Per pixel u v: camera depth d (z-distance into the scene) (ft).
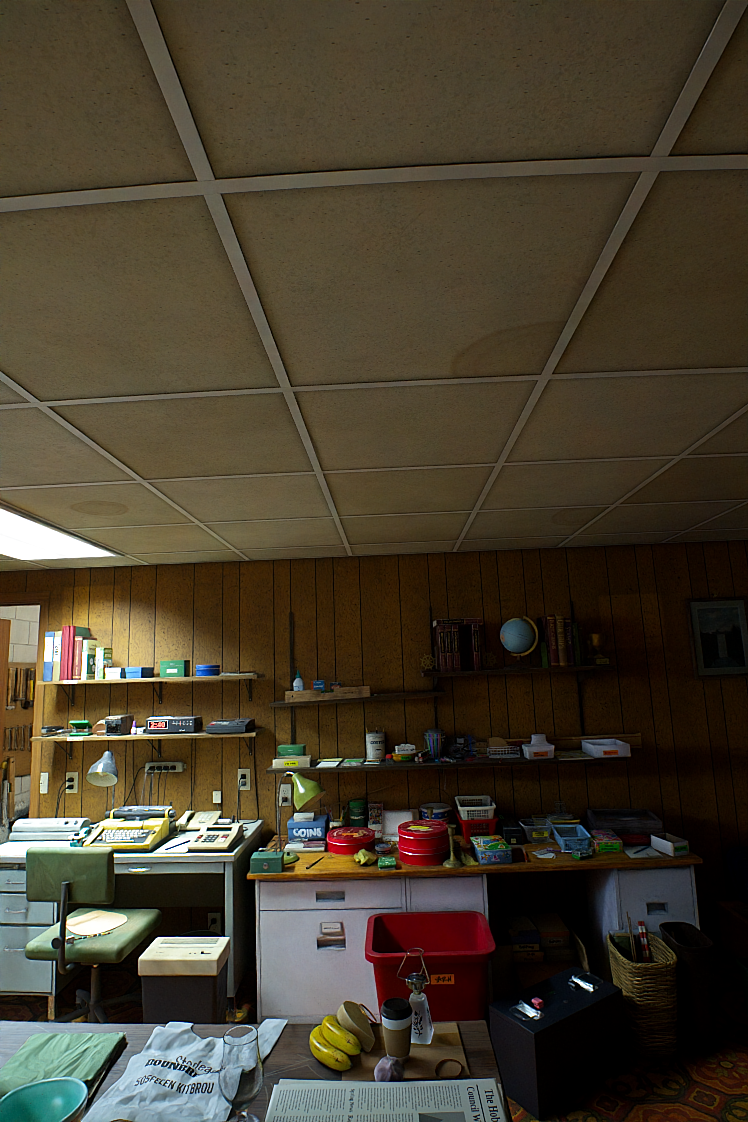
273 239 2.968
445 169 2.564
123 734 10.454
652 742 10.674
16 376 4.199
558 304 3.604
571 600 11.183
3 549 9.626
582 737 10.598
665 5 1.901
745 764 10.543
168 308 3.499
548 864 8.479
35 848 7.749
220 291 3.364
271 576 11.470
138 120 2.269
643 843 9.017
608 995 7.104
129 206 2.705
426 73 2.132
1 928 8.545
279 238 2.963
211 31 1.950
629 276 3.347
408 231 2.948
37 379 4.258
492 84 2.181
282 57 2.052
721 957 9.575
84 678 10.574
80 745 11.027
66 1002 8.950
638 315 3.739
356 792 10.708
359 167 2.547
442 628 10.479
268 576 11.472
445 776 10.703
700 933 7.771
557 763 9.668
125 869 8.641
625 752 9.689
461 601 11.255
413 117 2.313
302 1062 3.877
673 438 5.895
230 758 10.892
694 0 1.884
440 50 2.047
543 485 7.346
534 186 2.681
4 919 8.567
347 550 10.924
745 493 8.020
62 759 10.992
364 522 8.899
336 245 3.030
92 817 10.787
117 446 5.586
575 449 6.124
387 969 7.247
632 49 2.052
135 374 4.259
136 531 8.920
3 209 2.664
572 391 4.792
